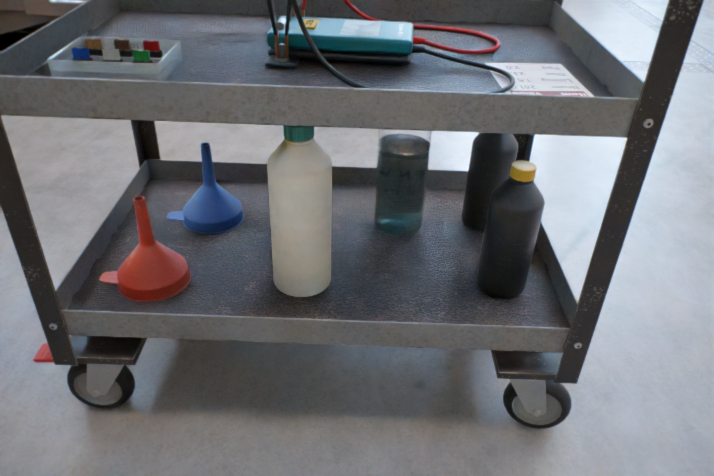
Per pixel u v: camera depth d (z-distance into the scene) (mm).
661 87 605
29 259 739
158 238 1001
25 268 747
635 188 669
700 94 2225
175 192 1129
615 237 705
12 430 909
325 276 885
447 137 1840
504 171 984
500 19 999
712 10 3366
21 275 1219
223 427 925
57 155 1663
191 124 1863
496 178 988
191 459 876
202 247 984
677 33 576
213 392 982
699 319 1169
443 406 972
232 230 1028
